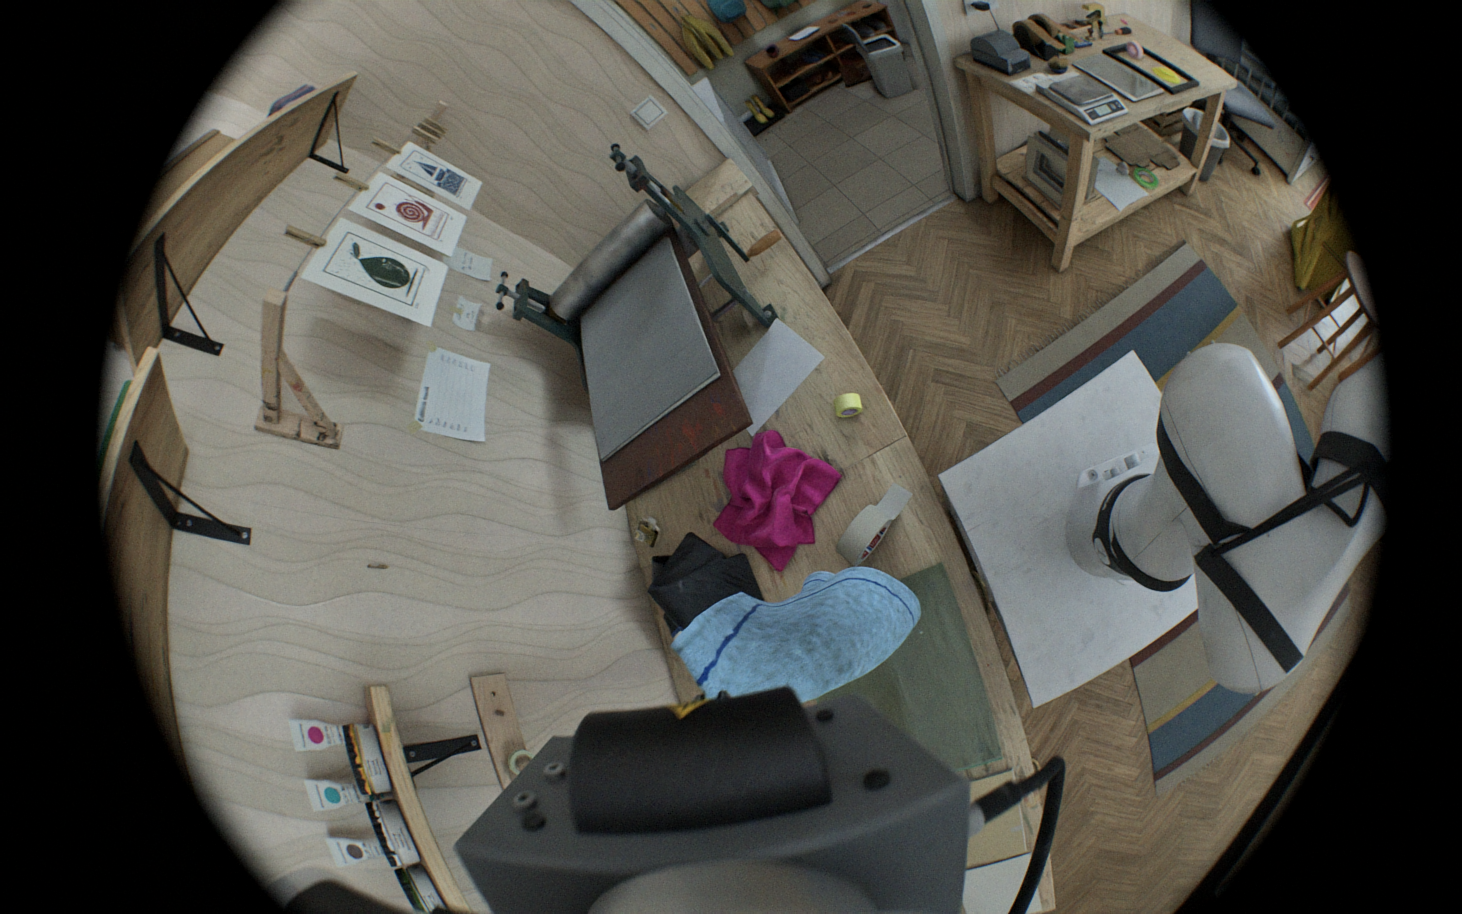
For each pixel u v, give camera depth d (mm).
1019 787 60
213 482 161
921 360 1421
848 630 305
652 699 676
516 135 705
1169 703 598
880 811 52
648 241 671
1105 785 638
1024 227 1225
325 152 363
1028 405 1161
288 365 238
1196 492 130
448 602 451
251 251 224
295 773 117
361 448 413
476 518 565
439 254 685
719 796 59
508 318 835
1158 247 847
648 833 53
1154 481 192
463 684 402
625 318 685
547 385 868
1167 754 516
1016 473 474
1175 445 151
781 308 775
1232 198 506
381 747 184
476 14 341
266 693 141
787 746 68
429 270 409
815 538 647
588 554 748
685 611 657
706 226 709
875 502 605
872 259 1609
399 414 497
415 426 520
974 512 499
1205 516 121
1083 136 524
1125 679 753
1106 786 633
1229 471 102
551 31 479
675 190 757
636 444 612
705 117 857
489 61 477
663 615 776
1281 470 67
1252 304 539
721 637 256
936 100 961
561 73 600
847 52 1893
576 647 608
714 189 971
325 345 384
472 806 293
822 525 645
